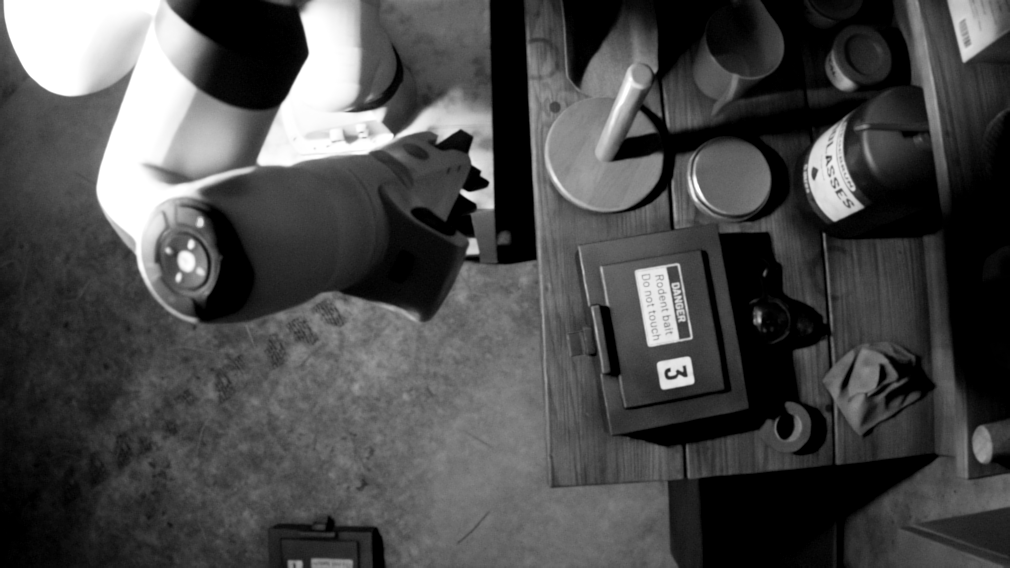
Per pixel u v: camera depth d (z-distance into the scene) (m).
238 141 0.476
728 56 1.229
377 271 0.551
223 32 0.432
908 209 0.968
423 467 2.014
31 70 0.594
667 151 1.222
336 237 0.485
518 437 2.024
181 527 1.990
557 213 1.203
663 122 1.237
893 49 1.236
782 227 1.206
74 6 0.546
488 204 1.339
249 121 0.473
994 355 0.723
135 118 0.458
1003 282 0.702
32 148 2.074
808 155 1.148
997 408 0.756
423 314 0.559
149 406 2.016
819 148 1.100
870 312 1.196
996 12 0.704
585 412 1.178
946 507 1.172
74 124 2.081
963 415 0.759
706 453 1.175
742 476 1.987
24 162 2.070
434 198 0.629
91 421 2.010
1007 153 0.727
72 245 2.051
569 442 1.174
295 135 1.338
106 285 2.043
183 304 0.434
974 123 0.782
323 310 2.045
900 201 0.946
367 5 0.991
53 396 2.014
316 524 1.917
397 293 0.555
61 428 2.006
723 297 1.112
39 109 2.084
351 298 2.048
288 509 1.995
